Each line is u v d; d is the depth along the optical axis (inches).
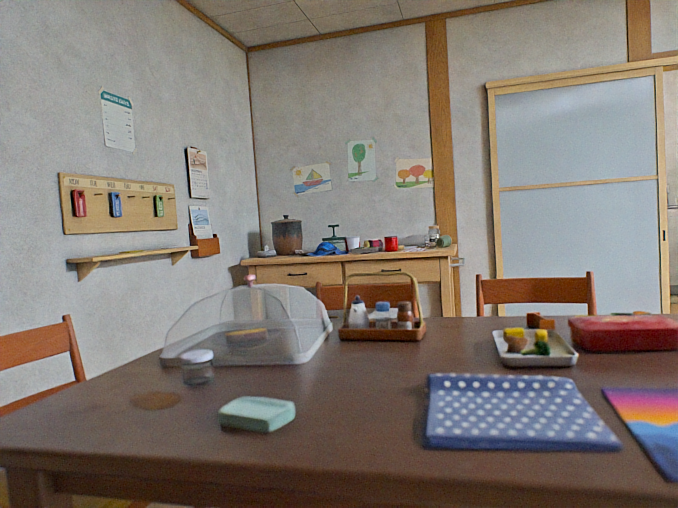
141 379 38.34
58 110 80.65
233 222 138.88
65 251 80.56
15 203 72.08
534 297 68.46
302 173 151.28
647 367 33.19
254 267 131.21
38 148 76.47
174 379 37.75
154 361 43.60
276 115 152.18
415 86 140.62
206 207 124.40
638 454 21.74
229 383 35.84
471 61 136.19
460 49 136.72
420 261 119.43
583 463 21.29
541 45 131.30
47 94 78.66
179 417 29.83
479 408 27.52
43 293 76.00
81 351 82.76
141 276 98.84
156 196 102.40
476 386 30.30
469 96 137.00
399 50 141.06
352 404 30.05
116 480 29.06
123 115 95.96
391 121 143.11
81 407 32.81
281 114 151.73
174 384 36.49
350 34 144.00
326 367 38.22
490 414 26.59
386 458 22.93
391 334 45.05
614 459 21.45
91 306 85.45
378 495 21.62
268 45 150.38
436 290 143.26
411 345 43.15
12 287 70.92
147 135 103.05
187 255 115.36
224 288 131.85
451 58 137.51
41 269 75.87
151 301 101.52
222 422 28.11
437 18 136.95
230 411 28.05
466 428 24.88
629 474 20.18
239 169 144.29
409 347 42.52
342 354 41.71
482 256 139.20
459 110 137.96
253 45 151.21
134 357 95.57
